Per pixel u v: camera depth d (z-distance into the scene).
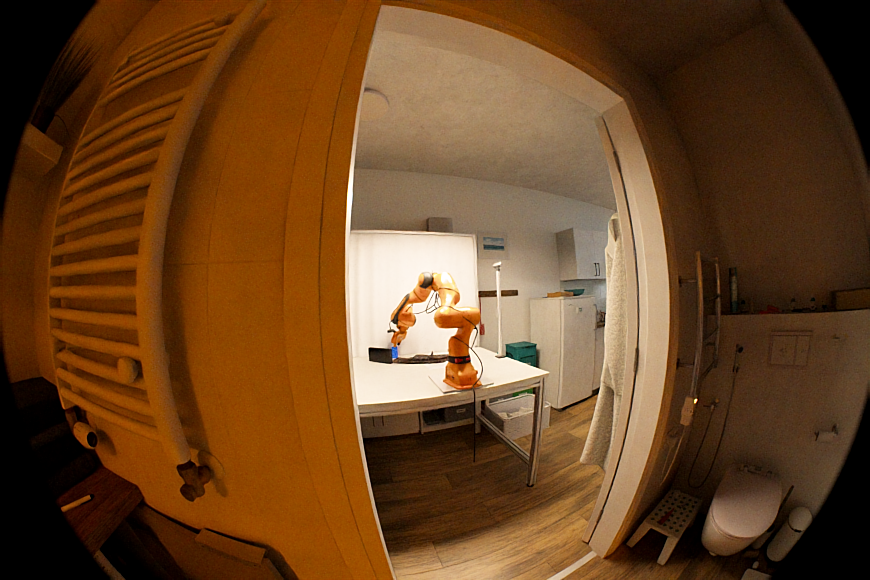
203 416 0.232
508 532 0.871
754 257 0.569
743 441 0.397
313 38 0.311
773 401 0.307
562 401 2.279
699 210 0.817
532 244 2.998
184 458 0.160
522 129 1.802
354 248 1.900
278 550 0.225
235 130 0.271
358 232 1.883
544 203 3.118
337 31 0.315
